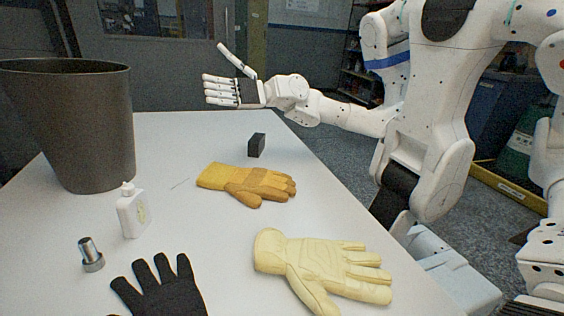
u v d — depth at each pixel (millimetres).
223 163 809
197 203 623
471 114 2384
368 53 742
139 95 1605
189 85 1695
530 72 2367
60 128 520
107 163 599
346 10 4463
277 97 675
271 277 455
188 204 617
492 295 837
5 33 1410
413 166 677
